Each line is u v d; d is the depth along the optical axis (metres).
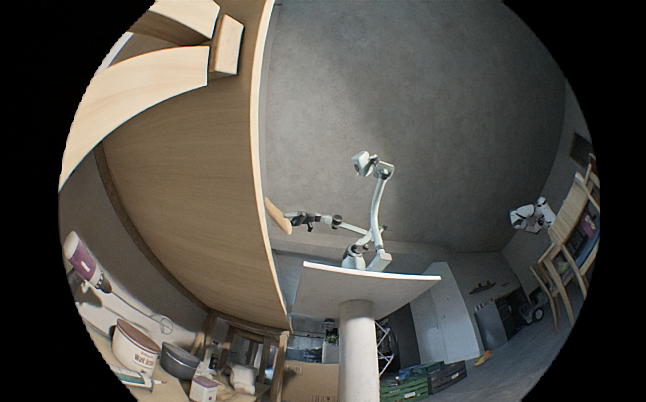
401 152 1.815
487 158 1.662
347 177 2.074
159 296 0.433
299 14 0.807
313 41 1.058
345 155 1.891
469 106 1.280
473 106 1.262
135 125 0.124
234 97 0.140
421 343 2.628
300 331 5.937
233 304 0.632
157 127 0.142
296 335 5.667
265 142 1.798
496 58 0.630
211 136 0.168
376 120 1.605
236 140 0.174
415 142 1.716
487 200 2.132
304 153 1.891
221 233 0.286
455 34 0.680
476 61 0.832
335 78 1.337
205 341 0.728
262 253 0.315
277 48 1.090
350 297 0.410
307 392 0.865
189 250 0.350
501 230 2.631
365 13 0.780
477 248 3.030
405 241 2.806
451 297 2.359
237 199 0.232
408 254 2.616
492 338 1.061
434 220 2.471
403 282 0.356
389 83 1.322
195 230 0.289
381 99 1.449
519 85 0.691
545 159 1.211
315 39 1.042
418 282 0.361
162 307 0.431
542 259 0.382
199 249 0.337
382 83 1.332
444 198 2.184
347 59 1.191
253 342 1.479
